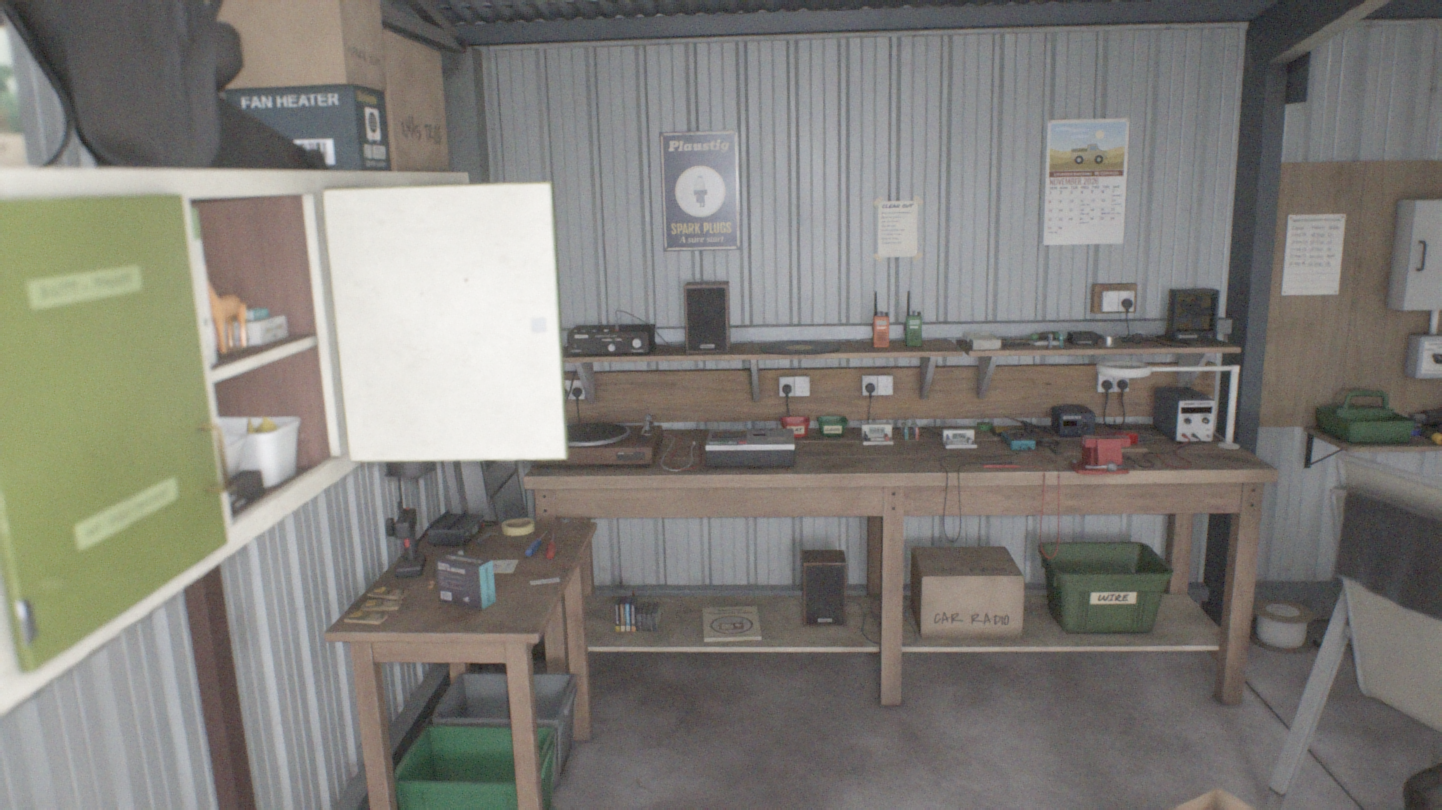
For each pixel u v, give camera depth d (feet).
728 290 12.334
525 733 8.665
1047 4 11.979
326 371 6.174
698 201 12.864
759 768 10.621
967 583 11.918
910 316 12.341
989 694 11.994
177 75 4.563
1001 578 11.881
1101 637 11.988
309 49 6.520
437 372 6.113
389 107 7.295
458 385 6.126
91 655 6.080
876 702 11.892
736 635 12.234
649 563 14.055
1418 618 8.237
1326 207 12.253
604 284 13.334
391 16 9.891
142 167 4.481
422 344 6.080
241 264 6.127
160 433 4.336
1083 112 12.438
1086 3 11.950
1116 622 12.005
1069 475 11.000
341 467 6.302
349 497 9.777
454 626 8.471
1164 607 12.752
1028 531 13.730
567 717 10.711
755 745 11.058
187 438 4.537
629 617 12.488
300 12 6.475
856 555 13.856
